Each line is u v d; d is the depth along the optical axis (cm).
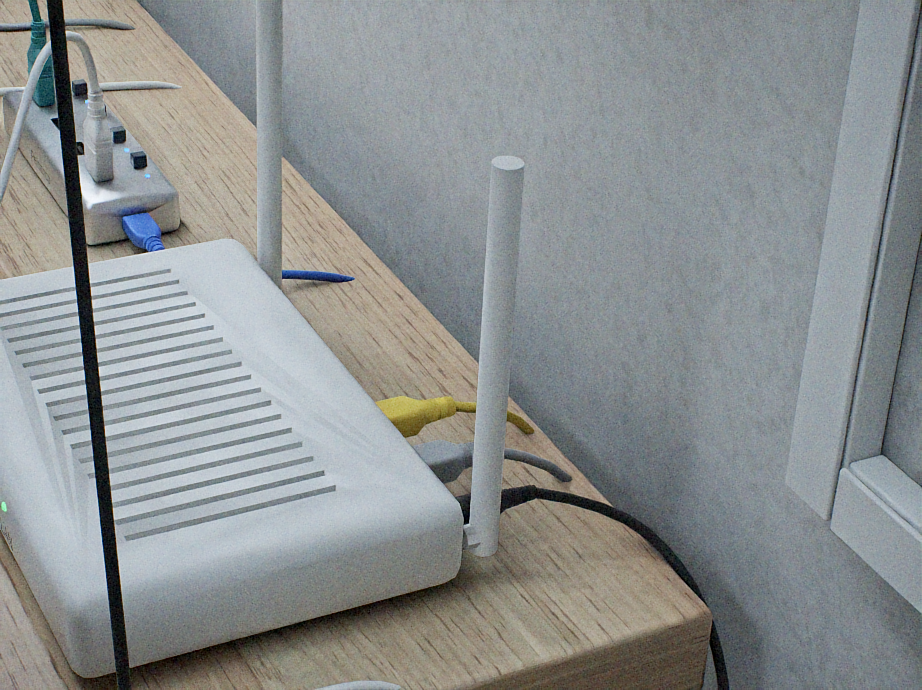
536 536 68.5
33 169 90.3
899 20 53.5
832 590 64.6
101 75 99.4
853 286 57.7
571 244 75.9
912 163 55.4
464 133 82.3
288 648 62.9
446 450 68.6
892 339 58.5
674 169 68.2
